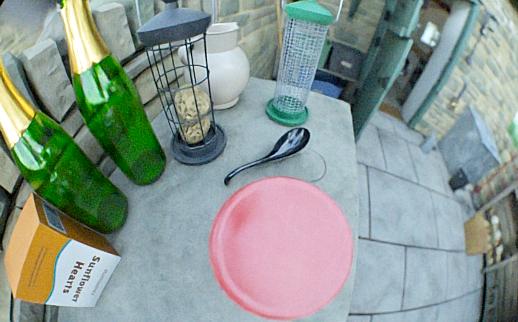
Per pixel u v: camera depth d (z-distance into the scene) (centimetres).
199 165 28.3
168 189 25.3
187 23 11.9
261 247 10.7
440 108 141.5
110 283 15.7
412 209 114.2
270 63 155.3
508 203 60.5
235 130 33.5
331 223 12.0
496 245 58.6
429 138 147.4
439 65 111.0
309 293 9.2
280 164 29.9
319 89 157.6
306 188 13.3
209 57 26.2
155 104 37.3
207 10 38.5
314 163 30.8
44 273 5.5
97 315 11.9
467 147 114.0
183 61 24.5
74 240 10.2
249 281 9.5
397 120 186.3
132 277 17.2
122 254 18.6
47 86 9.4
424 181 133.2
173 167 27.6
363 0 95.5
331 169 30.4
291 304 8.8
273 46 145.7
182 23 11.6
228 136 32.5
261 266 10.1
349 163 31.6
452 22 64.5
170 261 19.6
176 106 21.4
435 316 58.7
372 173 131.0
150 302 15.9
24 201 8.4
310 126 36.3
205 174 27.5
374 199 117.2
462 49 68.3
